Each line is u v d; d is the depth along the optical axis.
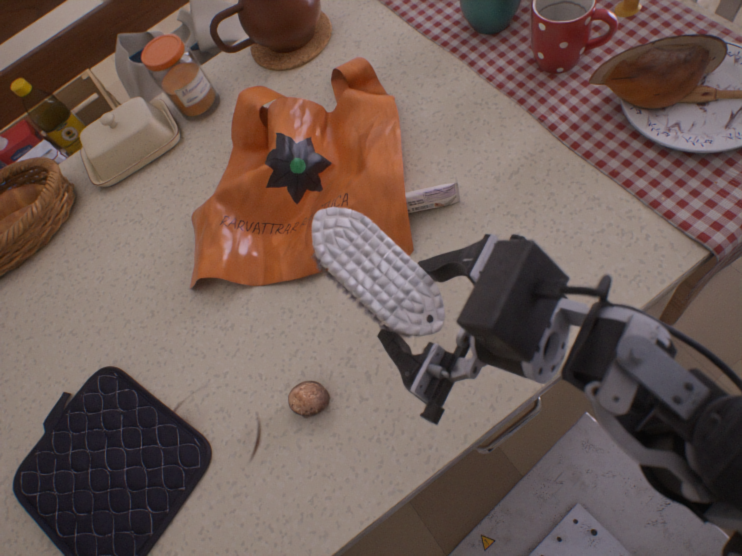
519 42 0.809
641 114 0.687
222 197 0.747
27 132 1.140
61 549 0.627
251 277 0.730
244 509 0.605
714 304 1.310
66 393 0.721
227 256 0.718
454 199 0.704
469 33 0.840
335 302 0.691
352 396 0.633
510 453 1.271
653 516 0.755
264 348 0.686
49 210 0.832
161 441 0.657
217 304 0.731
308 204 0.764
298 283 0.716
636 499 0.768
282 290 0.717
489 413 0.589
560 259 0.647
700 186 0.644
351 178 0.724
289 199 0.751
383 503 0.574
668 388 0.314
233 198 0.746
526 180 0.704
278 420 0.641
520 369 0.389
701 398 0.311
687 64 0.641
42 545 0.641
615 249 0.636
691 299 1.153
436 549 1.220
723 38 0.728
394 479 0.582
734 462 0.297
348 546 0.573
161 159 0.878
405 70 0.838
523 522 0.789
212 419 0.661
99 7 1.227
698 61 0.646
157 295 0.761
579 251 0.645
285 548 0.577
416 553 1.226
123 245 0.816
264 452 0.628
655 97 0.662
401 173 0.692
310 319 0.689
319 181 0.771
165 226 0.813
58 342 0.766
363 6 0.926
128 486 0.643
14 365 0.766
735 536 0.347
